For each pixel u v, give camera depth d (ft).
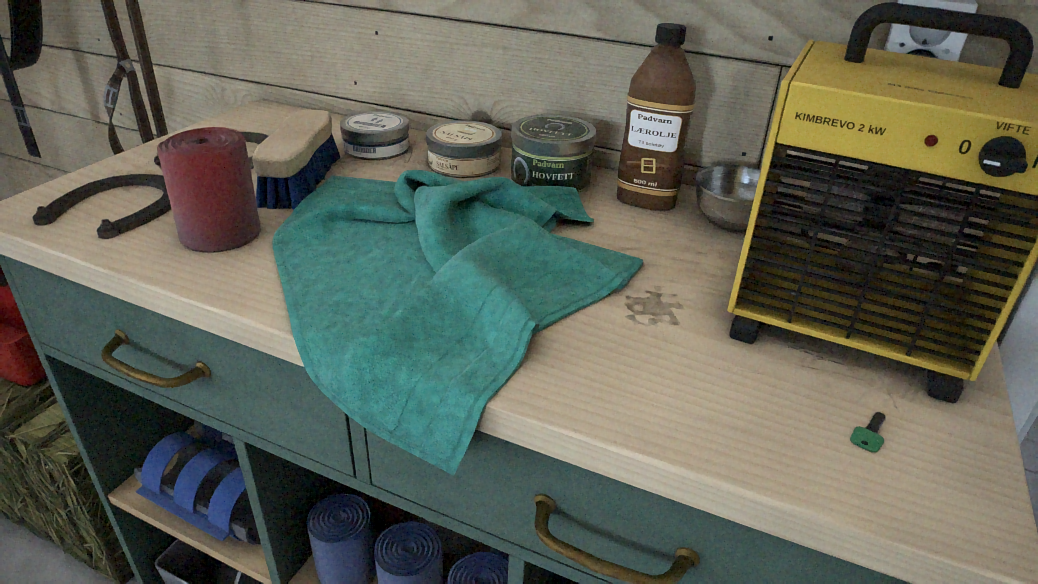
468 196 2.477
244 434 2.564
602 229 2.675
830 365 2.004
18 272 2.721
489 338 2.020
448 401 1.845
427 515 2.306
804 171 1.919
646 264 2.460
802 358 2.028
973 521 1.534
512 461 1.982
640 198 2.822
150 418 3.652
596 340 2.071
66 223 2.583
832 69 1.825
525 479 1.996
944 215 2.006
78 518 4.148
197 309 2.181
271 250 2.458
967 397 1.899
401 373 1.901
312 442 2.383
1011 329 2.727
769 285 2.003
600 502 1.909
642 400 1.852
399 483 2.278
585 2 2.880
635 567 1.981
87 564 4.516
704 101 2.871
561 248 2.411
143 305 2.310
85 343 2.760
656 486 1.703
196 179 2.275
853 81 1.733
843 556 1.560
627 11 2.826
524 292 2.253
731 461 1.674
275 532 2.942
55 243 2.453
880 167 1.713
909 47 2.350
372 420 1.929
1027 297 2.643
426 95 3.431
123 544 3.725
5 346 4.007
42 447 3.860
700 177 2.783
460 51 3.235
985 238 2.117
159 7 3.897
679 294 2.301
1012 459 1.701
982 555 1.457
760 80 2.736
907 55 2.009
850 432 1.770
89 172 2.982
